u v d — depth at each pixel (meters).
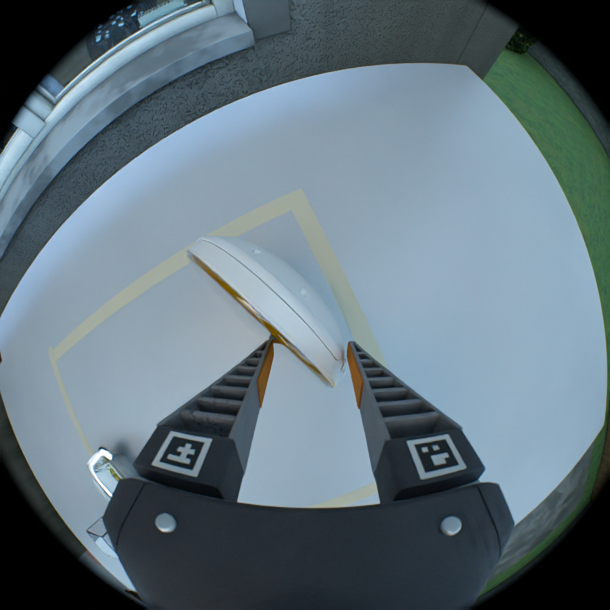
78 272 0.307
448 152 0.310
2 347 0.303
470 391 0.287
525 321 0.291
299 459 0.286
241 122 0.317
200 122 0.319
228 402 0.099
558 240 0.299
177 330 0.298
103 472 0.257
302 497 0.281
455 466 0.060
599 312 0.287
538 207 0.303
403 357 0.292
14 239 0.393
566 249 0.297
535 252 0.298
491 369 0.288
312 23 0.362
